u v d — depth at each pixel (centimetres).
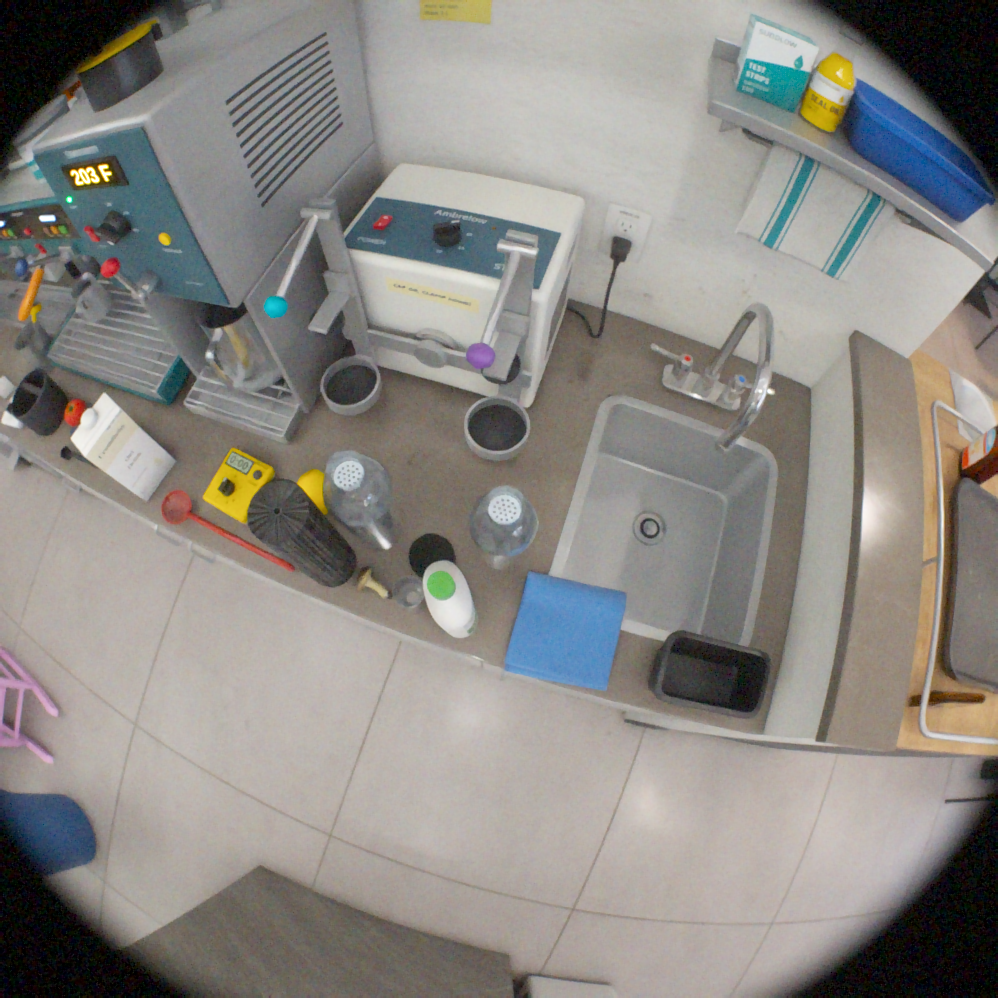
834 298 70.8
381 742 151.8
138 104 31.1
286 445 86.4
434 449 86.3
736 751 149.5
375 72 60.4
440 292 66.3
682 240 75.2
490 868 137.1
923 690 50.7
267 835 138.0
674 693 72.5
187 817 137.5
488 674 160.2
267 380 84.6
